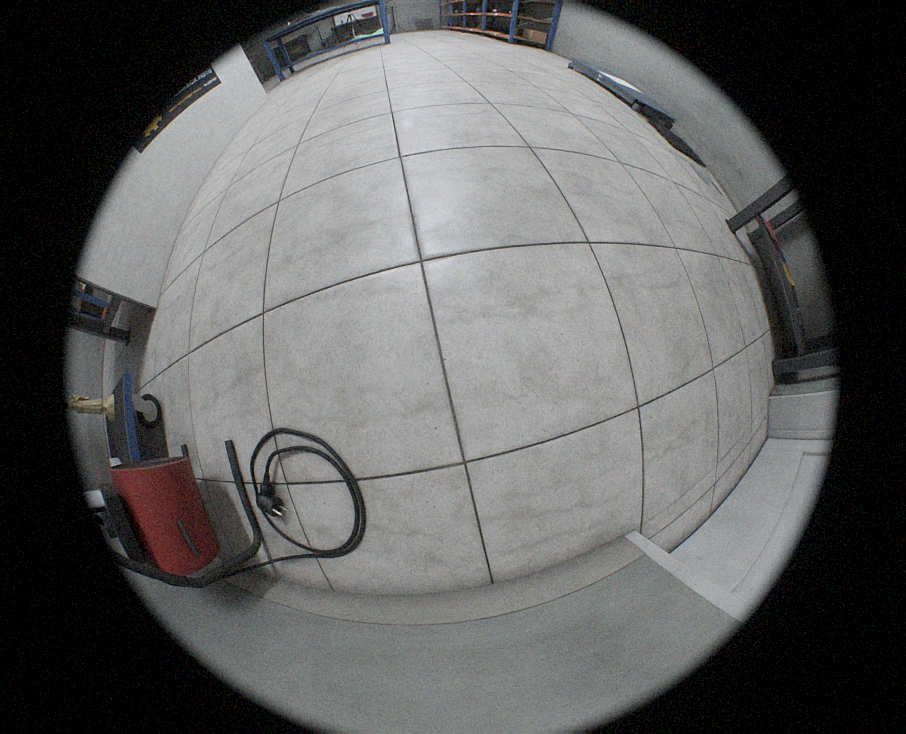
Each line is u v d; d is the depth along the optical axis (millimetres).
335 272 339
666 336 327
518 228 346
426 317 330
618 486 301
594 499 300
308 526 296
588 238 346
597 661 73
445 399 318
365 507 302
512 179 360
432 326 328
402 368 323
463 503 303
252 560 280
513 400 318
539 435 312
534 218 349
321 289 338
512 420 315
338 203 356
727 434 302
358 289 335
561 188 359
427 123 387
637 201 362
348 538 295
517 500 302
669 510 290
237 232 359
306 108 439
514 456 310
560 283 335
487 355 324
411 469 308
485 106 401
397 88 430
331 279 338
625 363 322
